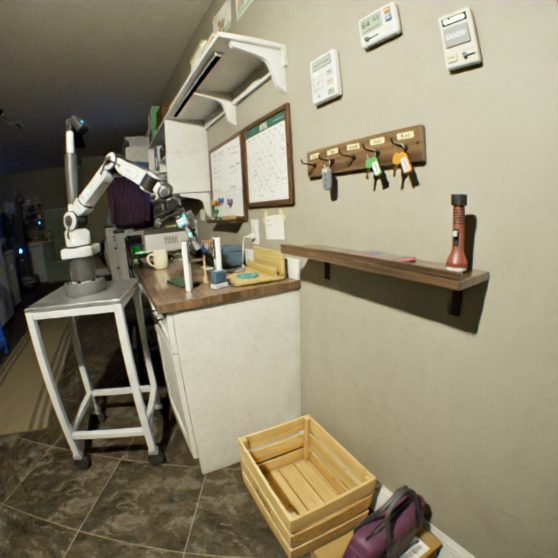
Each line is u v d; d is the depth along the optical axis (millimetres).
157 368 2057
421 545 613
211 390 1075
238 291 1038
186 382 1023
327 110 848
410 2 499
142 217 3908
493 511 509
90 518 858
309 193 1012
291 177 1066
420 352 705
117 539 790
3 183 5090
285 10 896
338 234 920
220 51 938
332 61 742
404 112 619
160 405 1480
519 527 441
